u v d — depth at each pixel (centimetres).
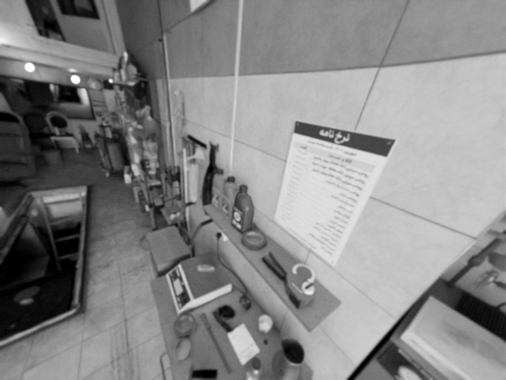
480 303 82.4
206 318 103.0
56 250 354.9
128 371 146.2
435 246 41.5
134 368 147.8
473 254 85.8
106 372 145.3
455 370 58.1
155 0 148.5
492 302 85.4
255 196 92.9
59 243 375.7
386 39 41.2
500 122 32.4
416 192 41.9
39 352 154.1
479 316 77.1
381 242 49.8
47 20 309.7
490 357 61.5
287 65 62.2
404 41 39.1
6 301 198.0
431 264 42.7
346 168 52.8
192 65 119.9
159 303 107.7
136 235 275.6
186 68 128.5
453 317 71.1
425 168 40.0
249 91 80.3
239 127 91.9
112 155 419.6
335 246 61.0
